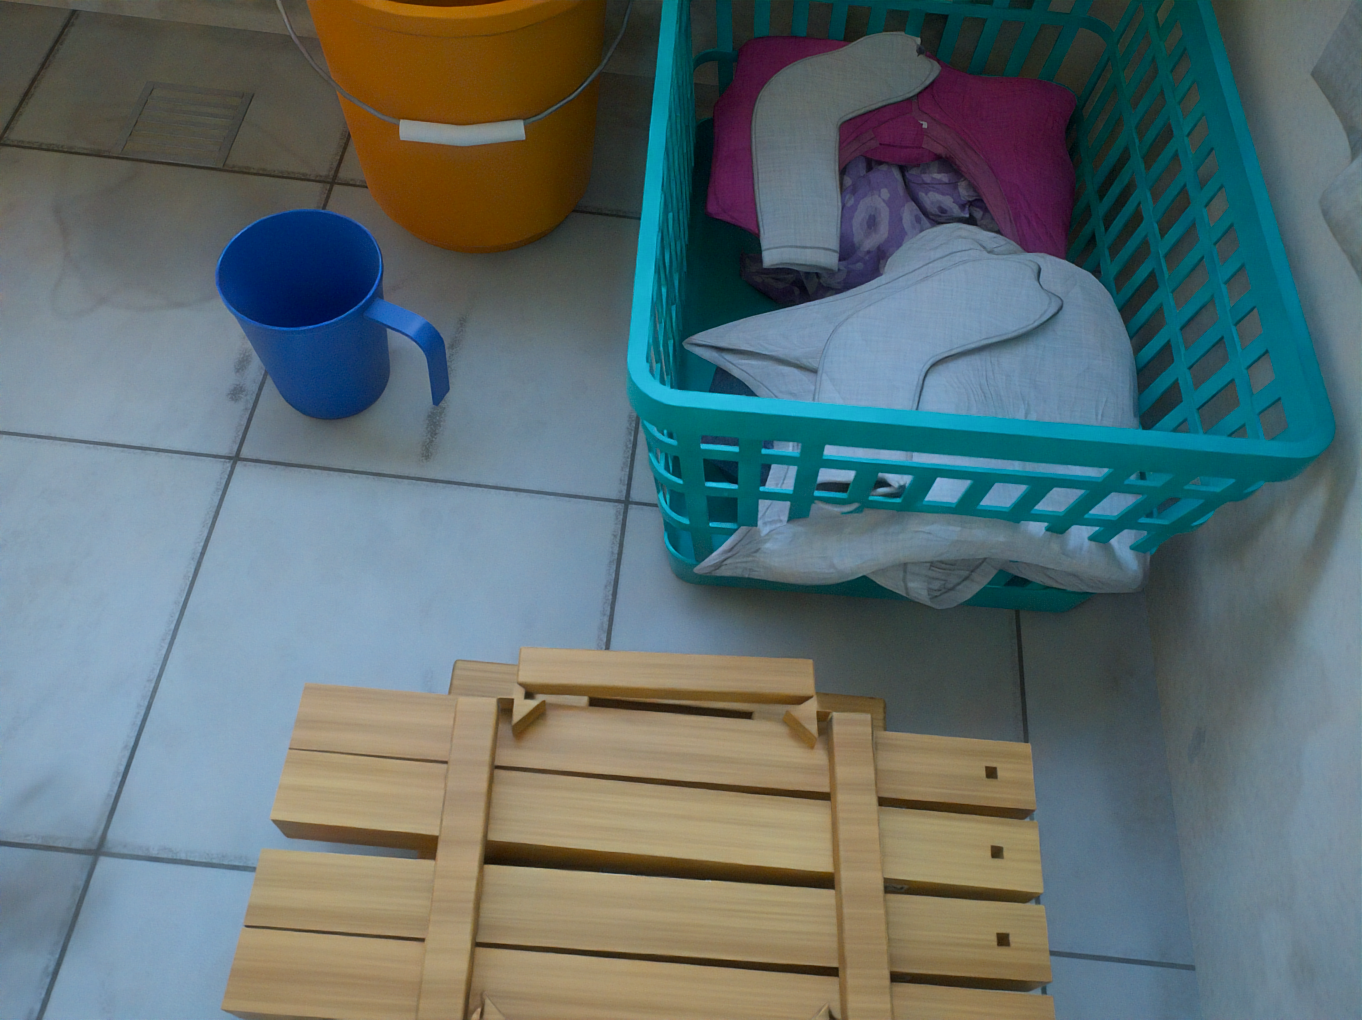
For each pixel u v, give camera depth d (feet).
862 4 3.047
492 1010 1.838
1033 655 2.694
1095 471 2.461
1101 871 2.443
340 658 2.564
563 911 1.981
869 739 2.120
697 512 2.315
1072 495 2.395
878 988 1.898
